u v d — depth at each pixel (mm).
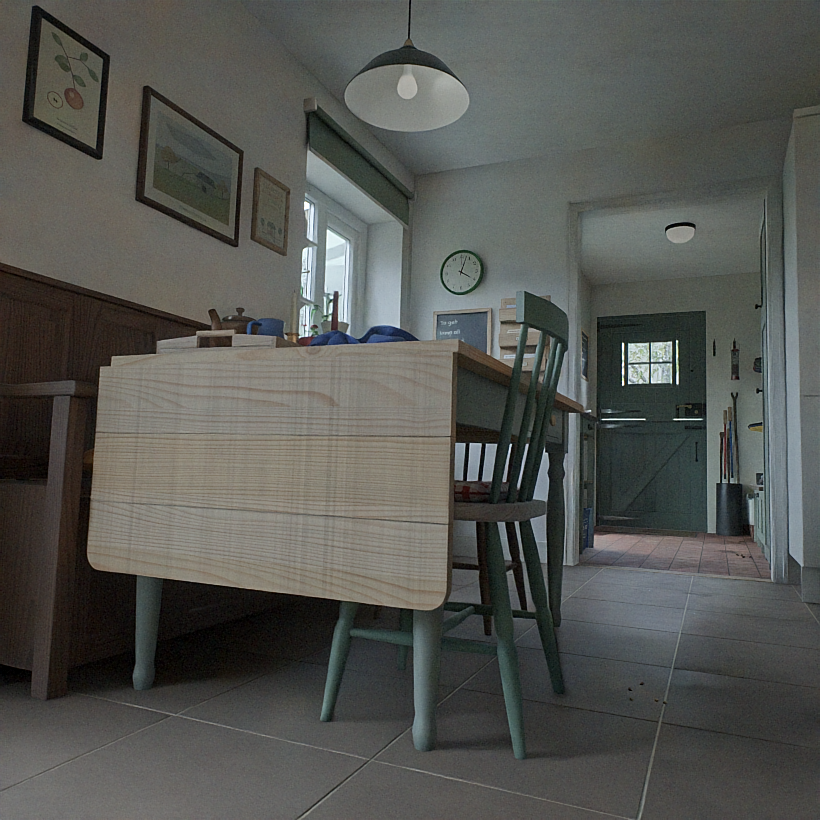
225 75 2729
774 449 3446
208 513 1385
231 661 1779
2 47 1871
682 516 6366
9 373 1834
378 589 1217
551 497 2320
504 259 4142
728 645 2111
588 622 2378
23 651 1506
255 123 2905
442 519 1181
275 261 3030
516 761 1223
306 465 1302
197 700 1482
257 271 2909
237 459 1369
